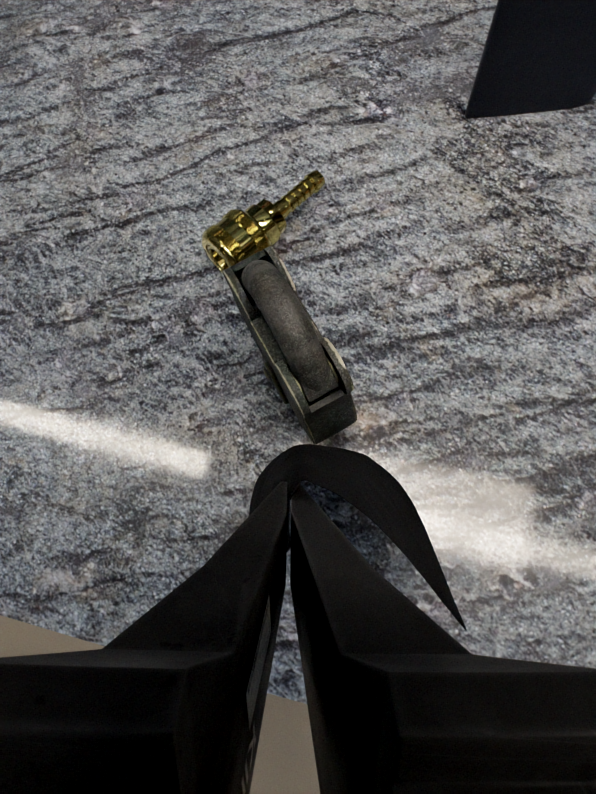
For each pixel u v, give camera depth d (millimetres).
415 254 303
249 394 291
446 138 320
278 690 253
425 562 185
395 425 280
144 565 273
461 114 324
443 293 295
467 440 274
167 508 280
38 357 309
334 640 71
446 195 311
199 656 61
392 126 326
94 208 332
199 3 367
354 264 305
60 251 326
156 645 69
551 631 248
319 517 105
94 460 290
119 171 337
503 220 303
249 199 322
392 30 345
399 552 263
